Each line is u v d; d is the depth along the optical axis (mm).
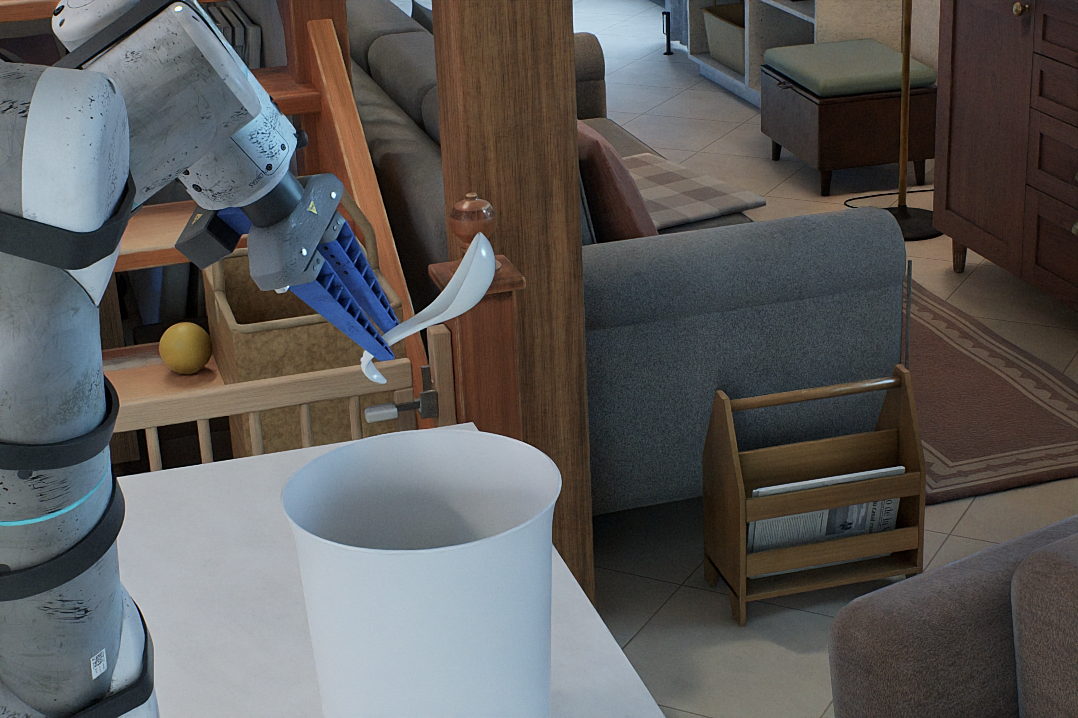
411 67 4037
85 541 1063
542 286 2941
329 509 1745
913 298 4940
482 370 2644
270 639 2020
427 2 9067
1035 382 4382
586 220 3525
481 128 2822
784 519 3390
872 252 3512
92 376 1015
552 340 2978
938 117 5006
